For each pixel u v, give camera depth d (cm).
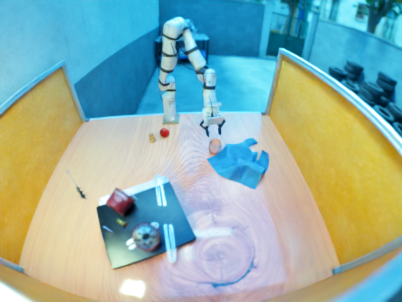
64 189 79.8
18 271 37.0
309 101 83.0
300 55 636.0
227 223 72.8
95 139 112.2
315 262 55.7
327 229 66.5
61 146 98.6
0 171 45.3
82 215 70.2
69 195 77.4
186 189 85.9
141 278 53.1
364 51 335.0
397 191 32.0
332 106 65.5
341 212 58.9
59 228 62.6
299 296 33.7
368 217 43.3
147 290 49.7
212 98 91.3
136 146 107.9
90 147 106.0
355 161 53.2
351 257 46.8
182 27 70.3
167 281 53.3
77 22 101.8
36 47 65.3
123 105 239.7
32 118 69.4
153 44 441.5
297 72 90.3
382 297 7.8
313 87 77.8
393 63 244.4
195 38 447.5
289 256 59.6
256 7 492.2
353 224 50.5
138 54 303.5
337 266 51.9
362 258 38.9
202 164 98.3
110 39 174.2
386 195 36.5
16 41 47.7
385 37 548.6
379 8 261.2
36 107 72.1
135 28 266.3
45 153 81.4
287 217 73.8
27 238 53.4
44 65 76.9
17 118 57.5
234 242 66.2
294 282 50.8
